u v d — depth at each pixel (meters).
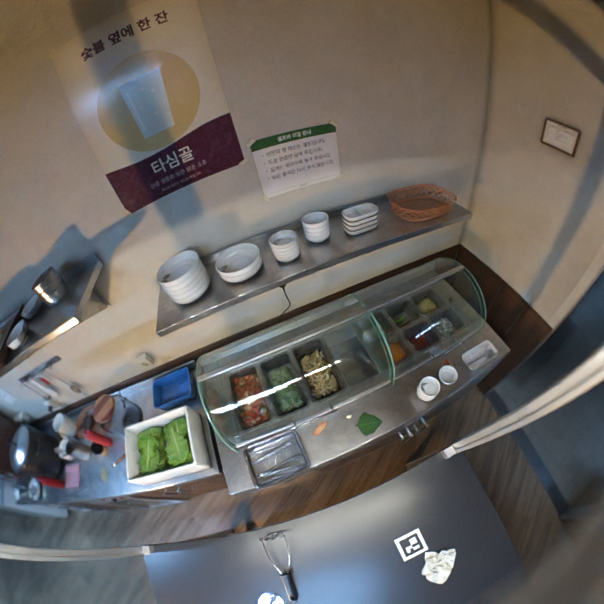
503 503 1.086
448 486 0.676
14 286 0.522
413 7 0.367
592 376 0.213
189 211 0.715
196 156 0.599
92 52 0.239
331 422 0.968
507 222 0.978
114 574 0.949
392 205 0.919
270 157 0.689
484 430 0.534
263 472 0.852
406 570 0.513
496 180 0.922
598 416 1.149
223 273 0.720
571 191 0.570
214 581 0.542
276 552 0.621
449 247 1.385
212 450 0.948
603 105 0.249
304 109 0.605
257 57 0.442
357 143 0.746
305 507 1.382
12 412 0.855
